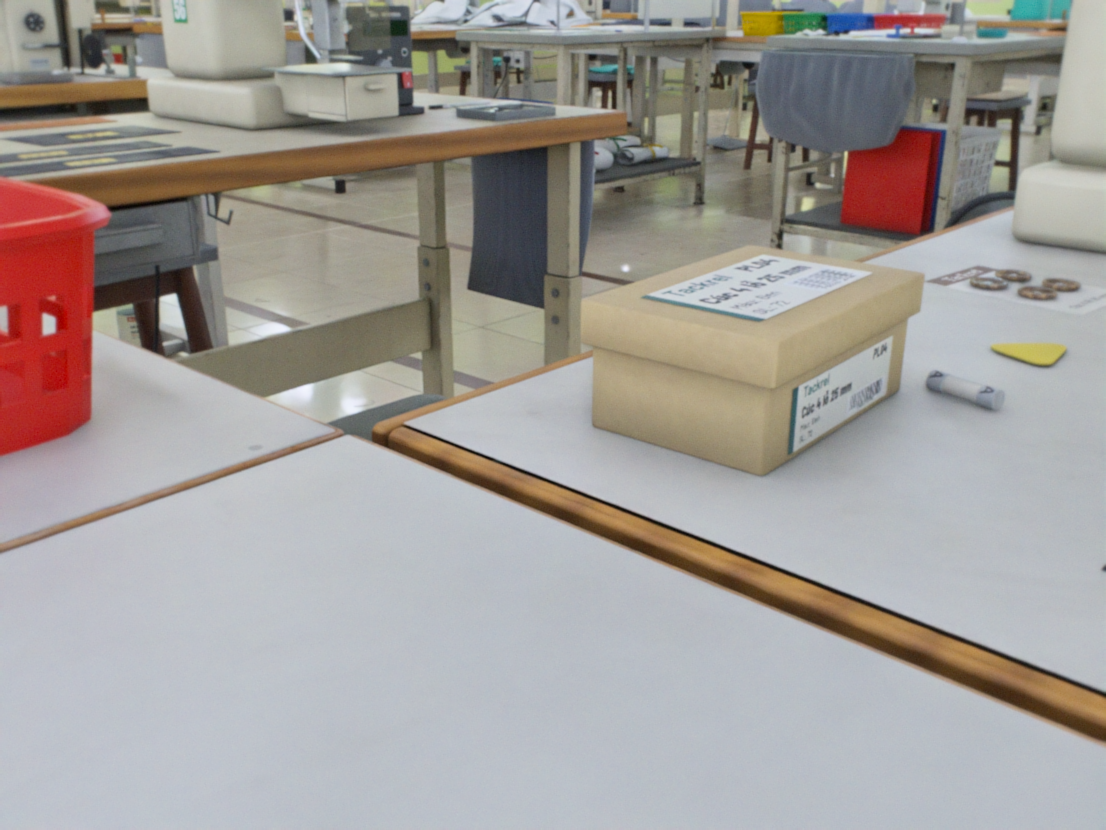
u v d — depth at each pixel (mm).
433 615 354
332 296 3617
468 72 7729
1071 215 847
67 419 493
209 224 2758
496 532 409
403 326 2189
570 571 381
